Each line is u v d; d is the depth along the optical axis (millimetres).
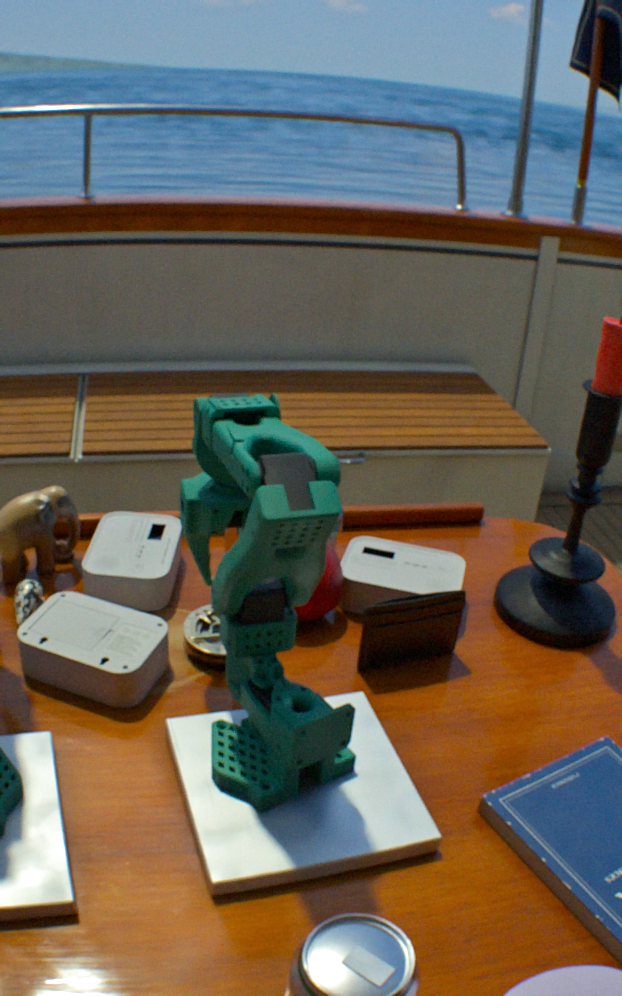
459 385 2306
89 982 466
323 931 393
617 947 493
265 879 542
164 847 573
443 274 2342
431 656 787
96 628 728
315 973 370
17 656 743
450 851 584
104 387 2117
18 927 496
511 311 2432
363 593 827
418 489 2003
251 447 570
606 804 605
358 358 2423
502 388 2551
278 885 551
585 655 799
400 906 539
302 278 2280
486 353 2485
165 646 735
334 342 2387
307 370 2311
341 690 739
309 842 567
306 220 2198
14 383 2113
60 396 2052
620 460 2762
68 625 728
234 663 655
